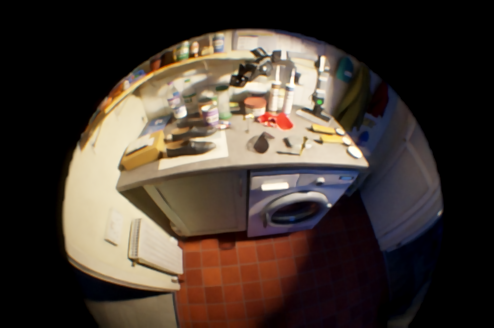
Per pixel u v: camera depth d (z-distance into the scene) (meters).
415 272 1.236
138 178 0.561
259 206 0.943
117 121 0.446
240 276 1.282
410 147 0.726
